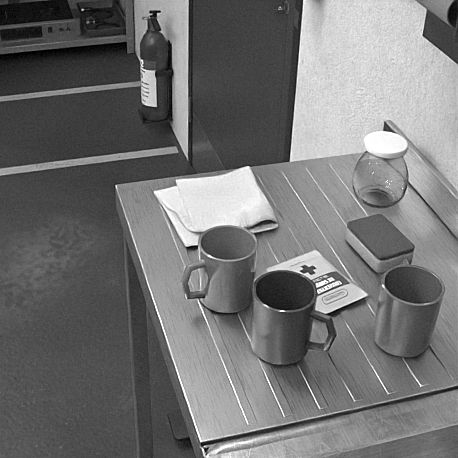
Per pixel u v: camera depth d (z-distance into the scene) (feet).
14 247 8.650
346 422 3.008
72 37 12.622
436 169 4.162
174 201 4.133
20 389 6.977
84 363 7.262
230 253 3.599
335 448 2.910
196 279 3.686
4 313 7.780
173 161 10.197
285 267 3.745
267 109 6.832
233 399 3.102
